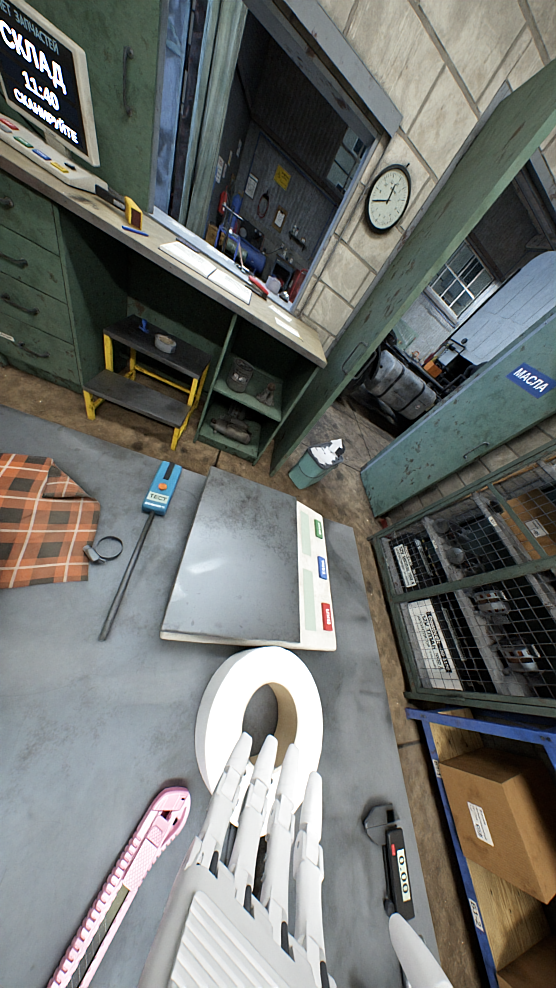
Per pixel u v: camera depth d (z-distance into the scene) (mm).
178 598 263
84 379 1286
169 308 1431
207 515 346
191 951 62
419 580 1596
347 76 794
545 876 730
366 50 769
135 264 1262
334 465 1822
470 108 849
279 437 2034
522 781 911
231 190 5729
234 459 1757
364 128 909
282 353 1638
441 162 957
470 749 1179
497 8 699
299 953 81
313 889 104
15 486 292
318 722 269
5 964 136
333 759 296
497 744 1199
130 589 295
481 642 1127
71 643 239
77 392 1378
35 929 147
